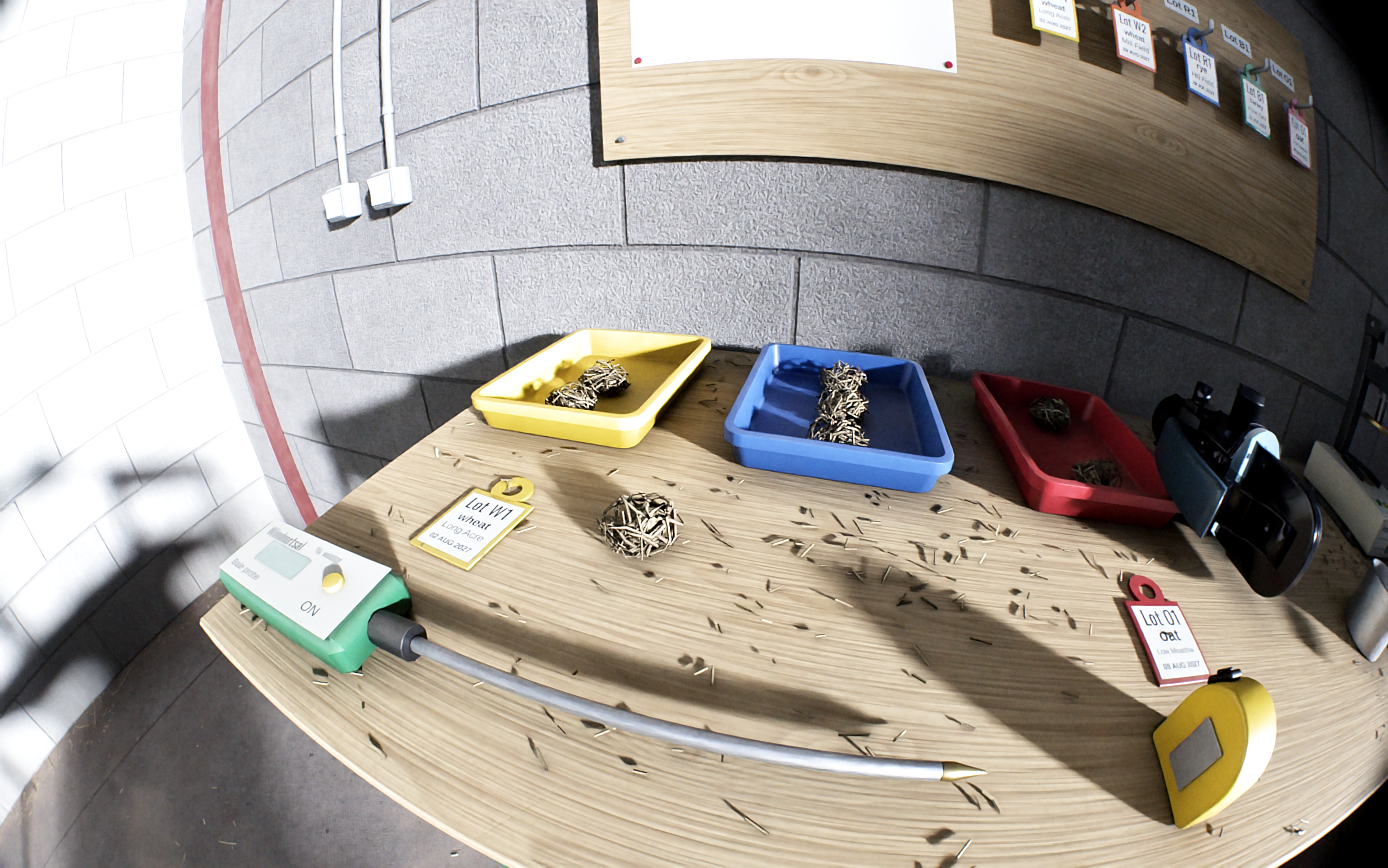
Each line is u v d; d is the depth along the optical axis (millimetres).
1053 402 453
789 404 533
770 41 458
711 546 340
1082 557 289
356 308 933
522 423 486
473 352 877
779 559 325
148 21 484
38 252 490
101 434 866
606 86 550
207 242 1053
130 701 794
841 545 333
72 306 679
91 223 663
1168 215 352
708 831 170
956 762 165
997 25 340
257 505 1552
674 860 158
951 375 609
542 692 215
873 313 610
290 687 220
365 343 974
